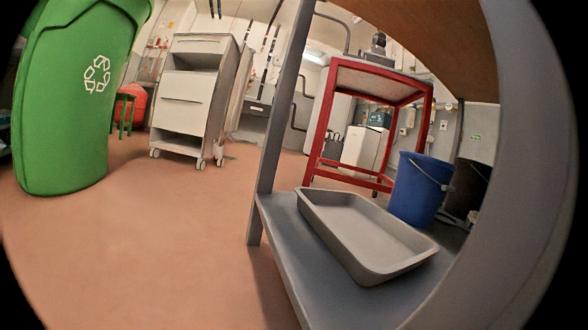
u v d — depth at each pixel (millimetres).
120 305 145
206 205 654
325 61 3209
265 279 364
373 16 439
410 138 1898
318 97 2825
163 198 594
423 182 378
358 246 275
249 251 458
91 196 383
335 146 2358
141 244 329
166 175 817
